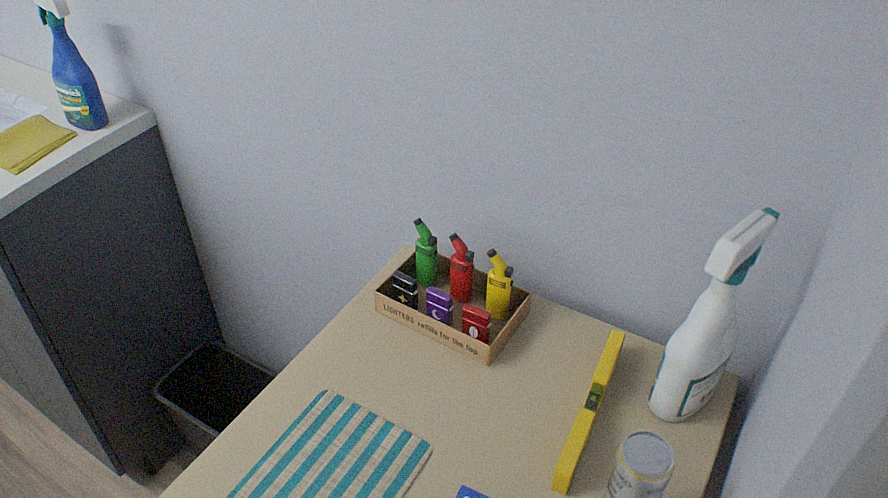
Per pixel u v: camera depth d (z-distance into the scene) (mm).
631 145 789
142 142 1307
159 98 1272
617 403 811
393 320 921
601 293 946
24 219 1130
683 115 734
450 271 920
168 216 1433
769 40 640
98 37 1270
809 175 693
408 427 787
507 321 914
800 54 630
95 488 1635
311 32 962
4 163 1147
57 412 1559
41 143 1198
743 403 897
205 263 1558
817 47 617
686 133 743
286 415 802
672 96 728
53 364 1289
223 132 1221
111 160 1257
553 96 808
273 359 1655
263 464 747
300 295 1406
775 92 665
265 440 775
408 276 902
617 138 793
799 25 616
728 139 721
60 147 1198
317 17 940
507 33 793
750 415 762
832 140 659
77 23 1285
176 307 1548
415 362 863
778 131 686
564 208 895
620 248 883
